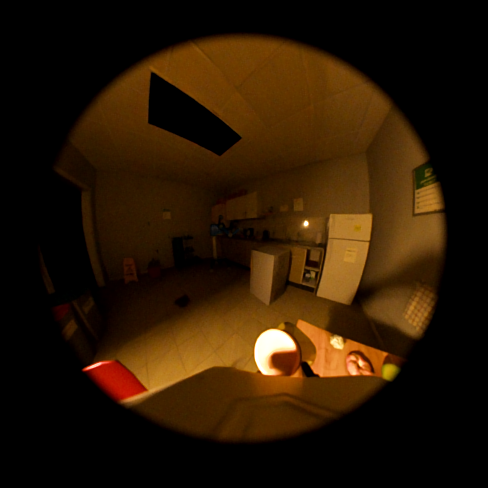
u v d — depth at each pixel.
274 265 1.157
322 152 1.175
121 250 1.528
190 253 2.873
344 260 0.999
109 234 1.322
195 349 0.634
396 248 0.501
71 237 1.154
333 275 1.105
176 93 0.427
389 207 0.596
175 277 1.960
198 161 1.615
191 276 2.081
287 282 1.754
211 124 0.836
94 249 1.008
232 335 0.821
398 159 0.372
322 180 1.471
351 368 0.125
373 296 0.703
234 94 0.529
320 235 1.527
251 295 1.513
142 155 1.094
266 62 0.272
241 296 1.492
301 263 1.490
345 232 0.973
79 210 1.417
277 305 1.248
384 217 0.686
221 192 3.599
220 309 1.196
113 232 1.382
